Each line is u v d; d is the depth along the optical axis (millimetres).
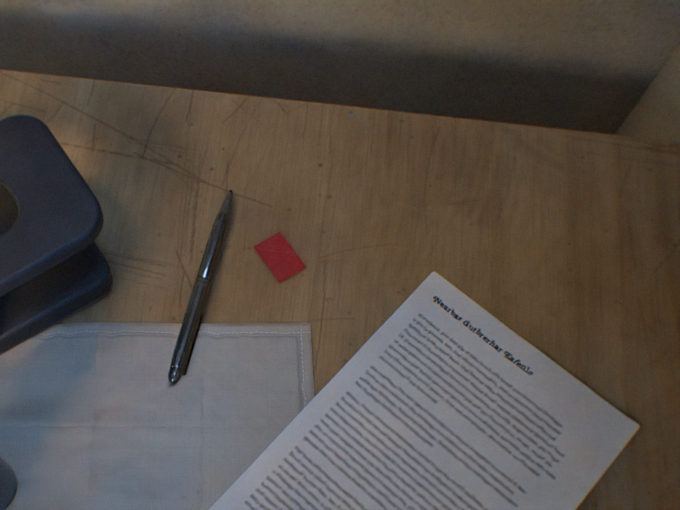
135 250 498
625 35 649
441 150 523
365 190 512
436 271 492
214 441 452
